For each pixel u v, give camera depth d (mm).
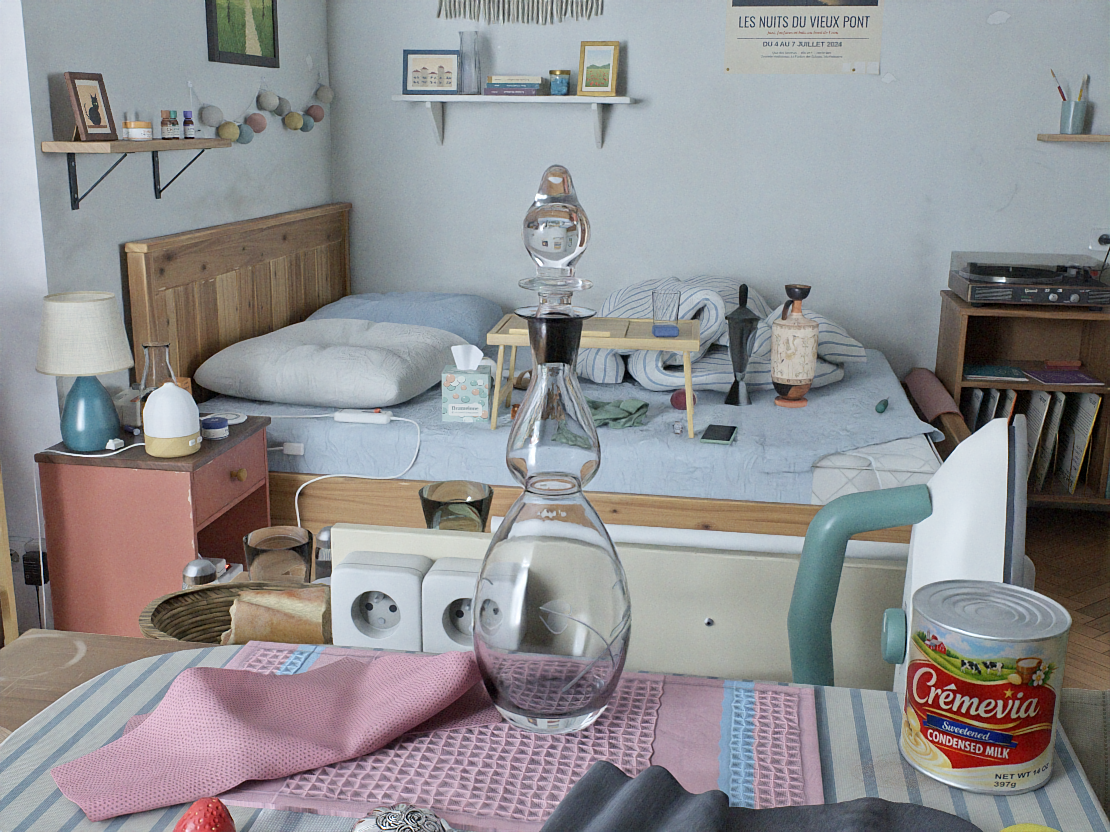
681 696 723
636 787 586
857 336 4084
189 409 2497
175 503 2497
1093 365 3780
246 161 3538
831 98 3914
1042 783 634
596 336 2794
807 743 669
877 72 3863
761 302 3808
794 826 587
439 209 4220
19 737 674
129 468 2495
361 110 4181
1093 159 3827
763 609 898
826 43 3872
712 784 628
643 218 4109
